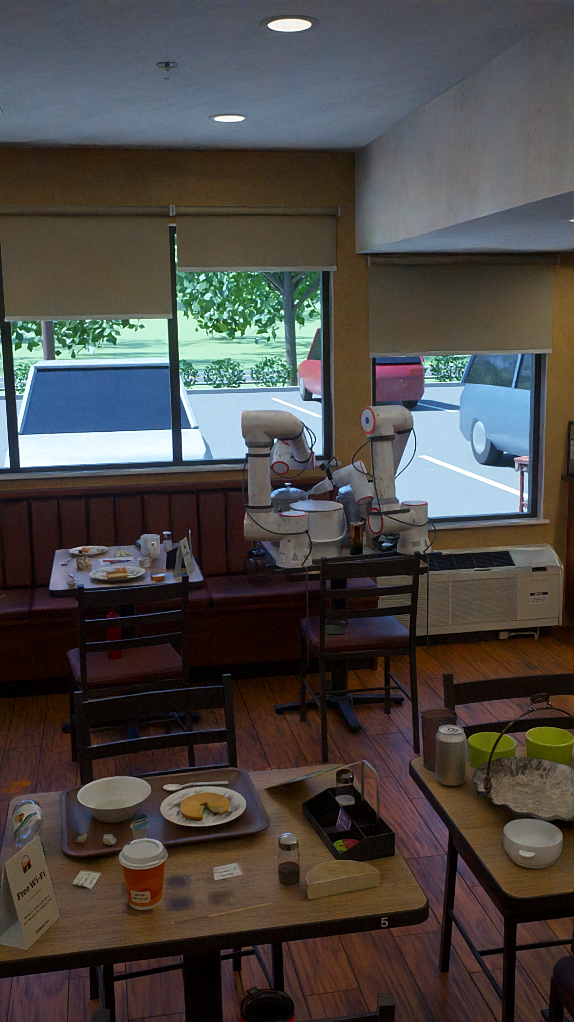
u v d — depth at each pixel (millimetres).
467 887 3162
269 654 5020
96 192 4963
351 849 1895
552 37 2945
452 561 5512
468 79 3599
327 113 4198
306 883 1787
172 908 1766
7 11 2782
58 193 4931
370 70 3500
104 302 5044
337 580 4516
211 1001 2005
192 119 4269
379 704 4702
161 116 4198
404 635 4149
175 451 5316
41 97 3816
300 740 4307
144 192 5004
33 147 4855
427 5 2796
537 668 5151
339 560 4316
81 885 1838
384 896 1790
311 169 5132
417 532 4321
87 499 5148
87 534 5164
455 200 3786
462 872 3249
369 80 3643
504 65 3288
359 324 5316
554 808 2100
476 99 3535
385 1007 1349
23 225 4917
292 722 4504
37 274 4963
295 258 5179
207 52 3233
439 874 3240
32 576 5140
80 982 2736
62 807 2105
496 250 5221
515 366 11773
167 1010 2617
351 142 4875
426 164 4088
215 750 4220
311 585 5046
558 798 2144
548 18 2936
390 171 4575
